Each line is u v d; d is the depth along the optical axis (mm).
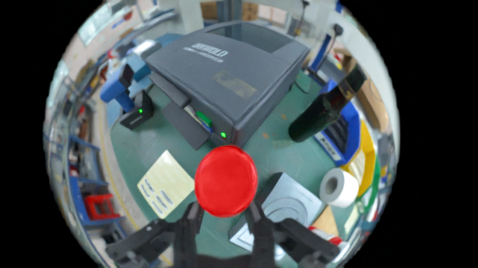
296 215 151
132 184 226
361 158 165
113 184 919
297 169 220
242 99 93
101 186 896
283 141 246
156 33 467
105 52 1390
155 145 260
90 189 655
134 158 251
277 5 165
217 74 105
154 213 201
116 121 309
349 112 211
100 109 1438
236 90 97
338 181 138
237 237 148
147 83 349
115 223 569
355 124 181
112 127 304
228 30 218
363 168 152
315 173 211
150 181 229
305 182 207
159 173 236
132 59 384
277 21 1381
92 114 1457
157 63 127
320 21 106
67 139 357
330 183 172
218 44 131
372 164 109
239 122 87
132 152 257
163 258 603
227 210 76
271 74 103
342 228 113
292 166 224
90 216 334
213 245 172
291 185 175
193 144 187
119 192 888
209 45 131
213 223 194
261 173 226
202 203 78
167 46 147
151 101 305
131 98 251
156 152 254
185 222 62
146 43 354
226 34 227
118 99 191
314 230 129
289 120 263
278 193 172
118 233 515
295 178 214
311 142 239
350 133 199
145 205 207
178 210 206
